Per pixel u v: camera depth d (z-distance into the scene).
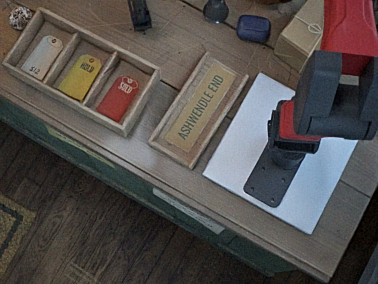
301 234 1.014
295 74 1.082
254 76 1.081
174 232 1.927
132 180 1.468
